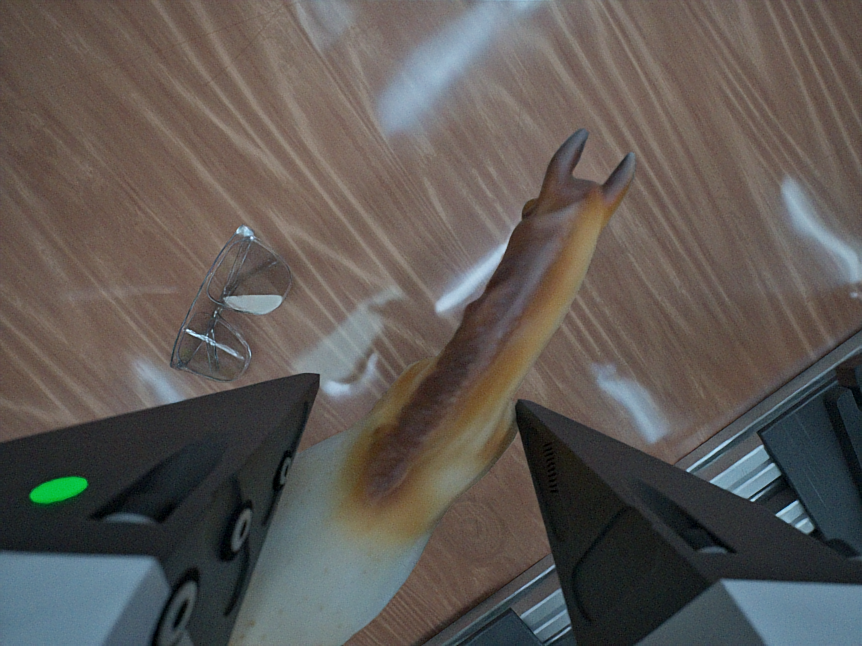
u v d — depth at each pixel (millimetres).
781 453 299
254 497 54
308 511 78
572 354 322
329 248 295
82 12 258
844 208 315
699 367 332
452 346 68
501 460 335
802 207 313
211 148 277
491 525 345
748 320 327
